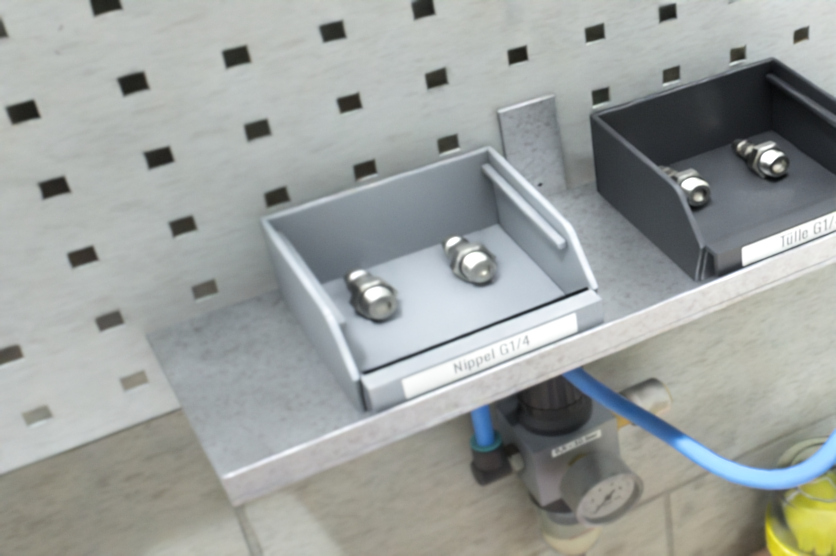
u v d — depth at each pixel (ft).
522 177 1.937
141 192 1.785
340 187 1.954
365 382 1.685
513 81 2.027
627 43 2.111
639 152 1.992
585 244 2.059
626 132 2.135
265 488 1.646
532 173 2.127
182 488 2.308
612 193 2.120
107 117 1.707
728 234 1.946
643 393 2.702
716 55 2.228
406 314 1.901
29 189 1.699
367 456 2.509
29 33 1.601
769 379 3.080
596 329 1.827
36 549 2.206
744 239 1.936
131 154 1.750
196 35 1.717
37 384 1.845
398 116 1.946
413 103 1.949
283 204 1.917
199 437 1.717
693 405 2.974
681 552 3.240
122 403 1.936
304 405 1.765
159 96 1.731
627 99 2.170
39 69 1.629
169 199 1.813
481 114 2.026
